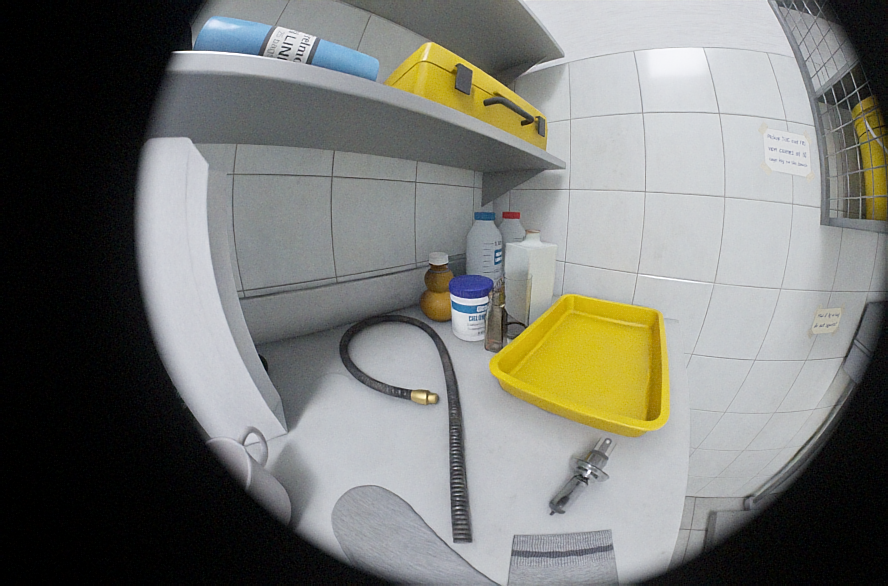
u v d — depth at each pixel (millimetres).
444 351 296
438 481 97
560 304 443
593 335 371
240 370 58
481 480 106
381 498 60
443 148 357
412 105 189
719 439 248
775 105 220
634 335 355
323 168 296
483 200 664
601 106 493
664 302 423
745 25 205
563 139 563
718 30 263
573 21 502
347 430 120
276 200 225
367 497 55
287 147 230
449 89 254
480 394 229
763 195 275
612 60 458
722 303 335
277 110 117
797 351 170
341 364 220
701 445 279
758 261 284
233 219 156
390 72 371
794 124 194
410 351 298
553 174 587
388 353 280
